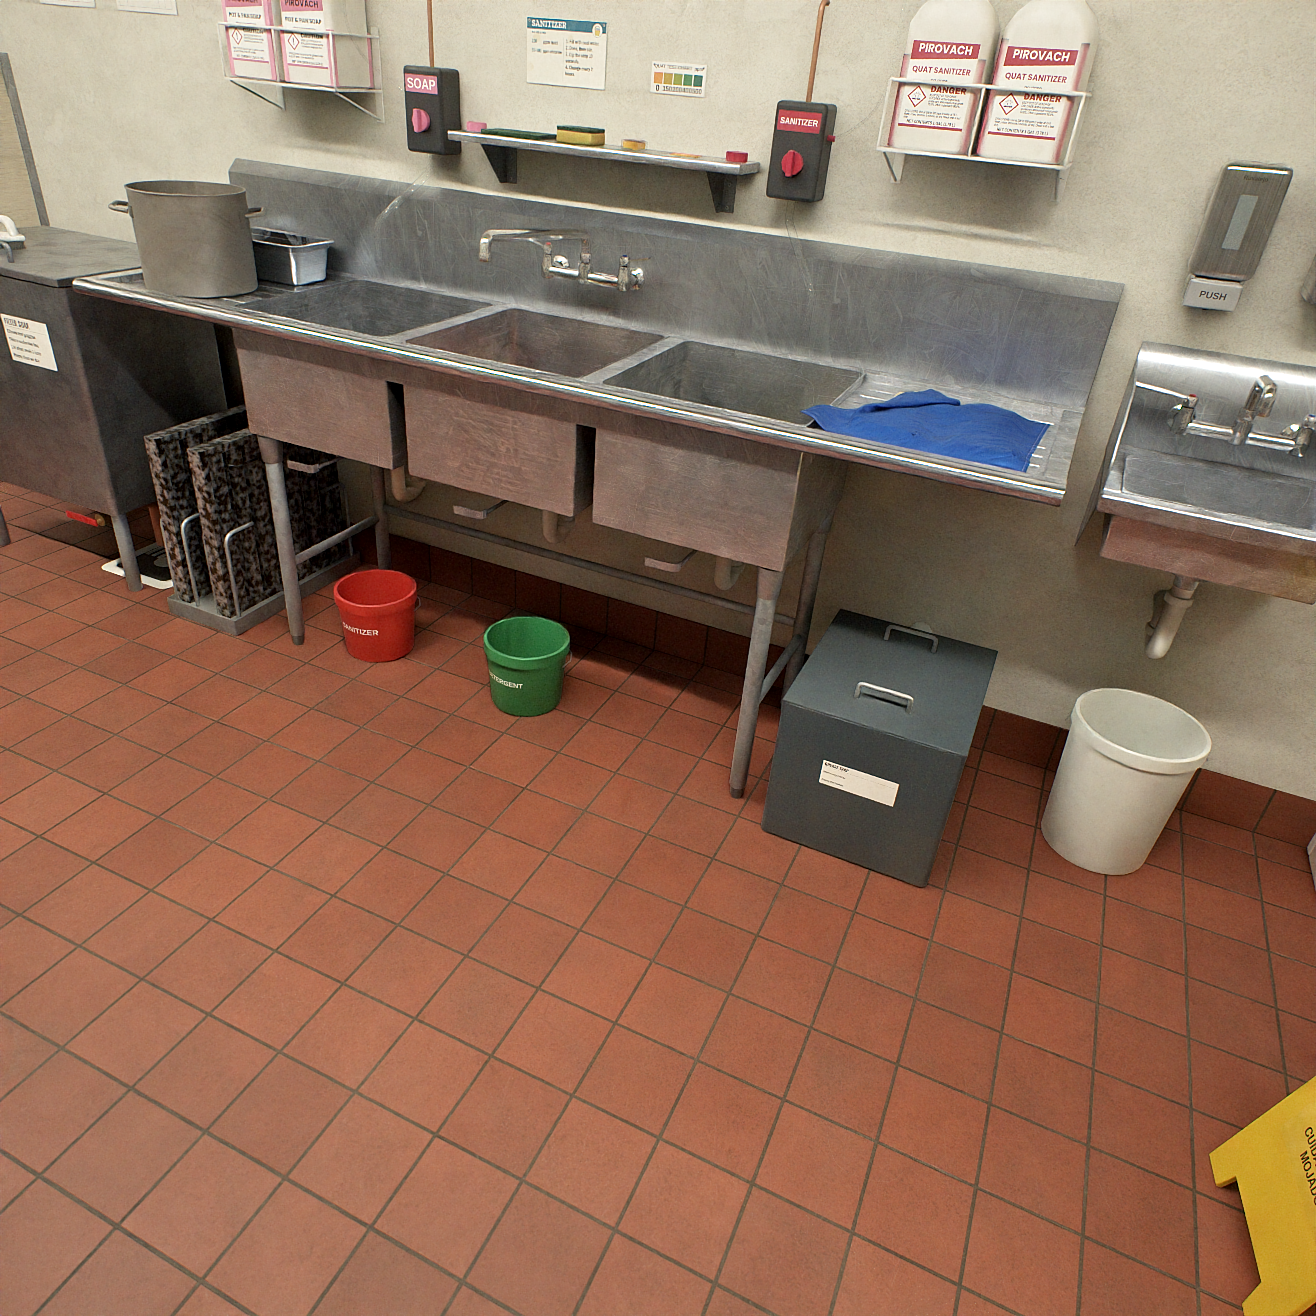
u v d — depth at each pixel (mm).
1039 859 2154
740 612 2628
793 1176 1492
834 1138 1550
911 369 2097
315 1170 1447
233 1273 1320
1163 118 1756
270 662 2608
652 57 2077
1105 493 1731
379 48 2329
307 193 2550
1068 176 1857
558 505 2063
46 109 2859
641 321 2313
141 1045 1603
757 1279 1361
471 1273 1341
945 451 1712
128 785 2147
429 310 2507
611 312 2336
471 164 2366
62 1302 1277
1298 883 2150
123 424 2653
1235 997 1859
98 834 2011
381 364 2087
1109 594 2184
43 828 2015
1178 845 2231
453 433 2095
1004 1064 1692
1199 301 1774
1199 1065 1720
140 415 2694
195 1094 1536
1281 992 1878
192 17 2511
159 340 2682
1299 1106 1418
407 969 1773
